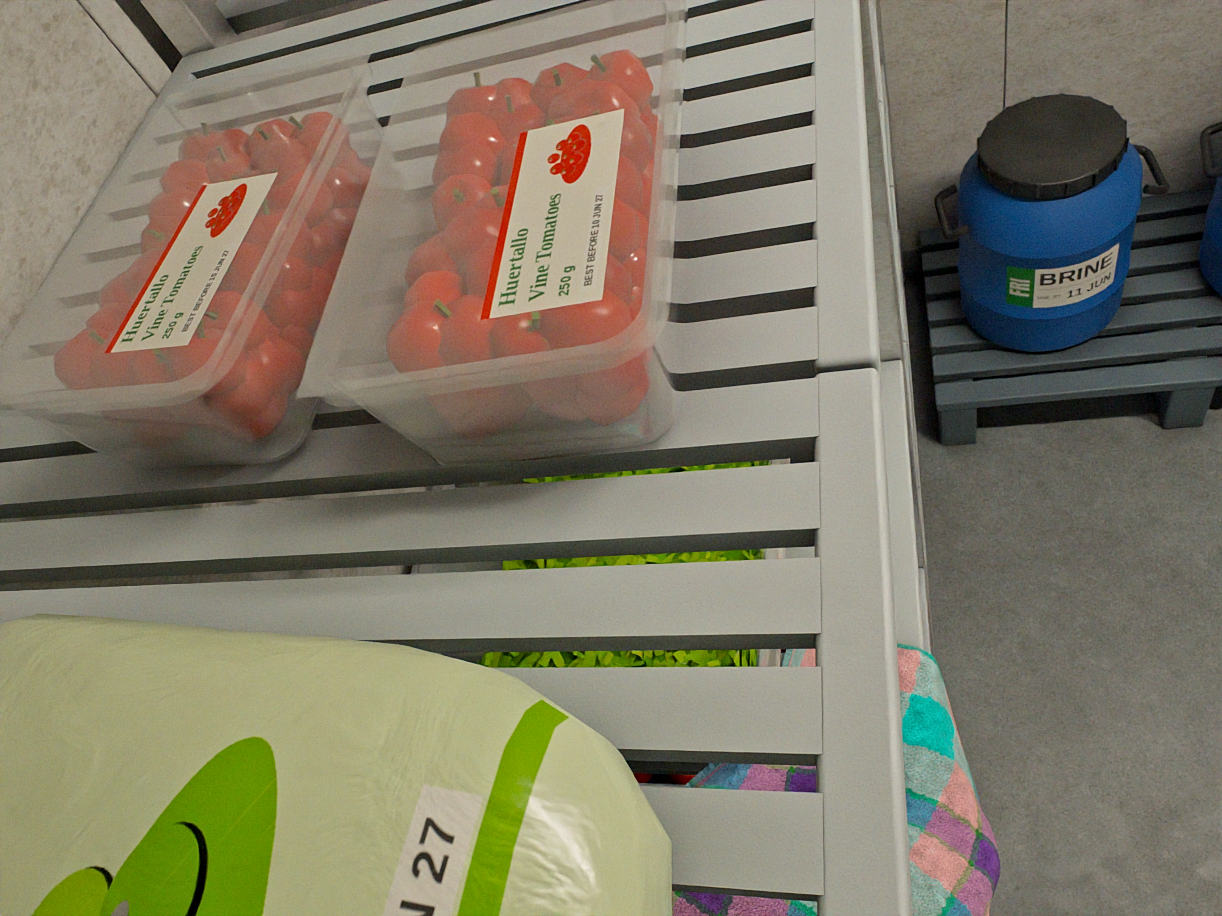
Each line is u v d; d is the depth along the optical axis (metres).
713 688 0.260
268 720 0.221
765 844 0.233
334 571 0.777
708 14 0.454
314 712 0.220
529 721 0.217
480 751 0.209
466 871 0.193
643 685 0.267
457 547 0.318
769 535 0.285
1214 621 1.569
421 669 0.230
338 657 0.237
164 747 0.221
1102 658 1.592
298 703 0.223
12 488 0.418
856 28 0.411
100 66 0.590
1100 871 1.423
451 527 0.323
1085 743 1.528
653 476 0.308
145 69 0.625
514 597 0.299
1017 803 1.510
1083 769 1.507
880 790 0.232
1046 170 1.495
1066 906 1.412
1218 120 1.783
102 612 0.355
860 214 0.345
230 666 0.239
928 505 1.855
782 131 0.386
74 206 0.563
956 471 1.877
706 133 0.404
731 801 0.242
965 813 0.606
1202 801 1.432
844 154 0.366
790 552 0.743
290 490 0.370
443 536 0.322
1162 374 1.683
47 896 0.204
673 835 0.241
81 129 0.572
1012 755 1.552
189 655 0.248
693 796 0.245
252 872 0.196
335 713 0.219
